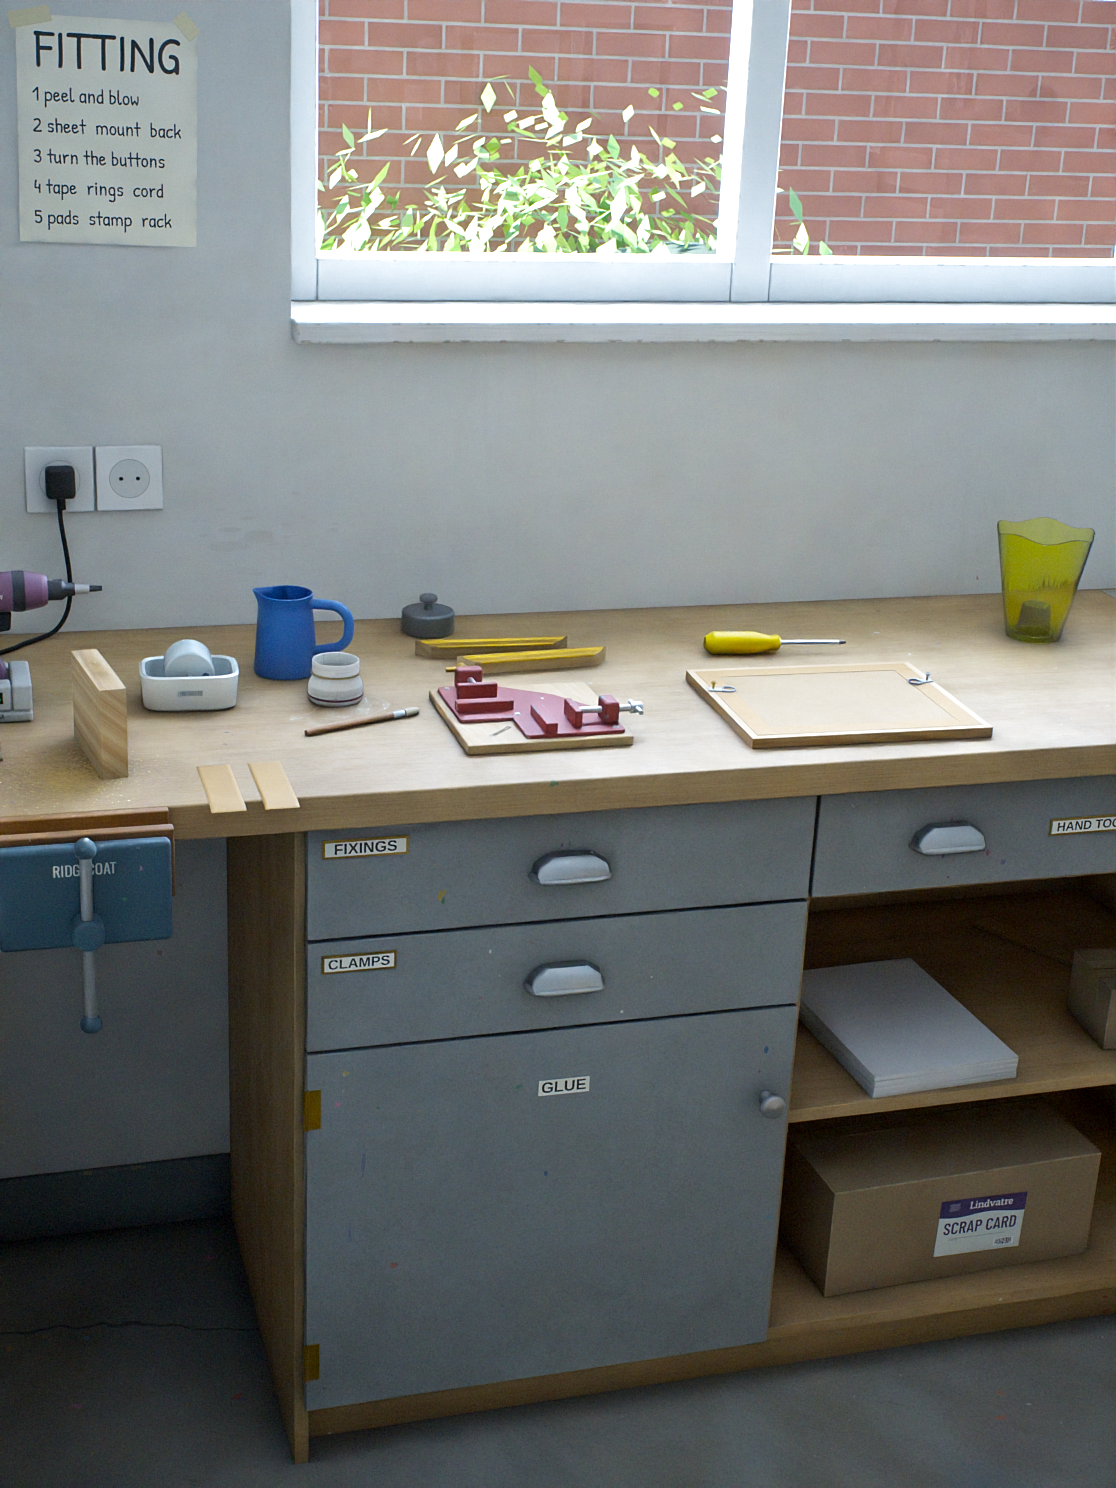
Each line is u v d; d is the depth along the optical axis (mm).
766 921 2400
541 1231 2459
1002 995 2864
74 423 2553
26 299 2487
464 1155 2390
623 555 2826
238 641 2628
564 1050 2381
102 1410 2573
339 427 2651
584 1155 2439
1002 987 2888
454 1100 2361
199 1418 2567
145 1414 2570
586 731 2319
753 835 2355
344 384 2634
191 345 2562
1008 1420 2635
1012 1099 2895
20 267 2472
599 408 2743
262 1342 2716
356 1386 2458
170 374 2566
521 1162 2417
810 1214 2723
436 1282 2440
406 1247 2411
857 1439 2587
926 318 2834
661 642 2707
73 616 2636
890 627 2820
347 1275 2401
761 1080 2475
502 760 2268
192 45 2440
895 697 2495
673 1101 2449
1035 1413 2650
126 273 2510
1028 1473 2541
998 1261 2778
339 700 2402
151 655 2559
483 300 2793
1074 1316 2843
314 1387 2442
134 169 2468
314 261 2708
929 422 2890
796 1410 2634
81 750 2238
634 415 2761
